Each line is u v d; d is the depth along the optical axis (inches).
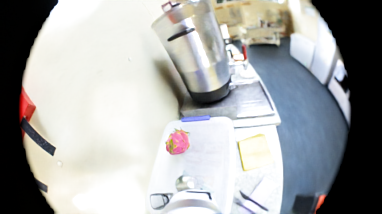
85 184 3.59
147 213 8.57
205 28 8.35
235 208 7.71
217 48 10.61
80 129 4.97
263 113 14.81
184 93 26.70
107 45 7.27
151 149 13.51
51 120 2.13
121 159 8.62
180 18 7.25
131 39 10.61
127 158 9.42
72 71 4.01
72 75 4.09
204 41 9.53
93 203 3.13
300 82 36.87
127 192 7.64
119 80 9.59
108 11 5.35
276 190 6.10
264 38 91.89
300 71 40.23
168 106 19.10
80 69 4.83
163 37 10.13
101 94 7.43
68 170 2.58
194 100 20.93
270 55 74.88
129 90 11.03
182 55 11.49
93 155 5.67
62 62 2.67
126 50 10.12
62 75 3.02
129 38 10.23
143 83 13.40
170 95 20.12
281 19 63.34
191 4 5.94
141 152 11.66
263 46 95.18
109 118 8.22
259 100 17.74
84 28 3.57
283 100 41.33
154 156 13.79
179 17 7.15
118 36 8.41
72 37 2.71
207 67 12.27
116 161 7.95
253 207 6.34
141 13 11.29
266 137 12.36
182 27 8.16
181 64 13.05
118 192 6.57
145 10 12.06
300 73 39.57
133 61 11.49
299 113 29.62
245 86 22.31
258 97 18.32
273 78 55.44
